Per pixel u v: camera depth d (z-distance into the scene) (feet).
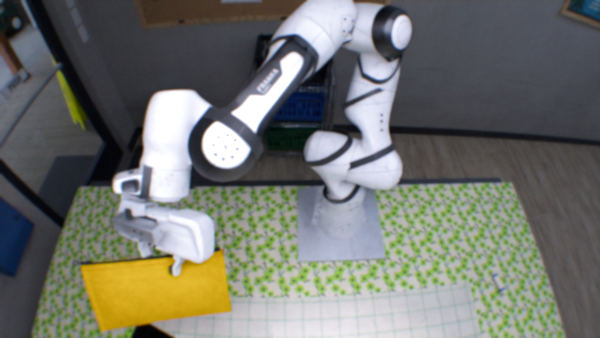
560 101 7.016
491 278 3.011
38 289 3.898
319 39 1.582
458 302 2.858
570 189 7.270
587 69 6.013
